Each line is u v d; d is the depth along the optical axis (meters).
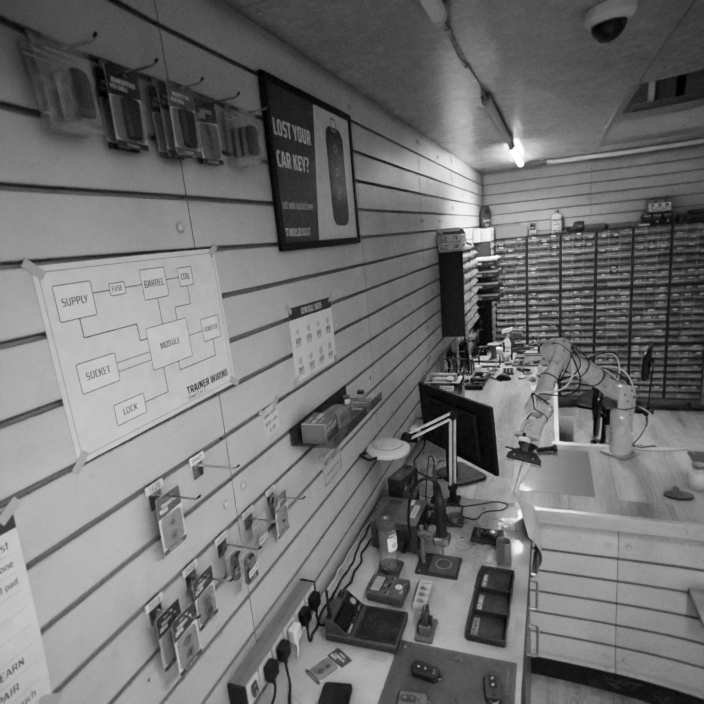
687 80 3.957
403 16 1.272
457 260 3.219
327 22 1.265
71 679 0.766
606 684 2.136
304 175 1.459
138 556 0.886
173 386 0.963
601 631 2.079
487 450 2.107
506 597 1.494
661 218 4.642
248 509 1.198
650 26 1.548
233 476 1.164
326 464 1.618
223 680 1.114
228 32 1.131
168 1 0.956
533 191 5.063
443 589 1.556
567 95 2.250
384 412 2.193
